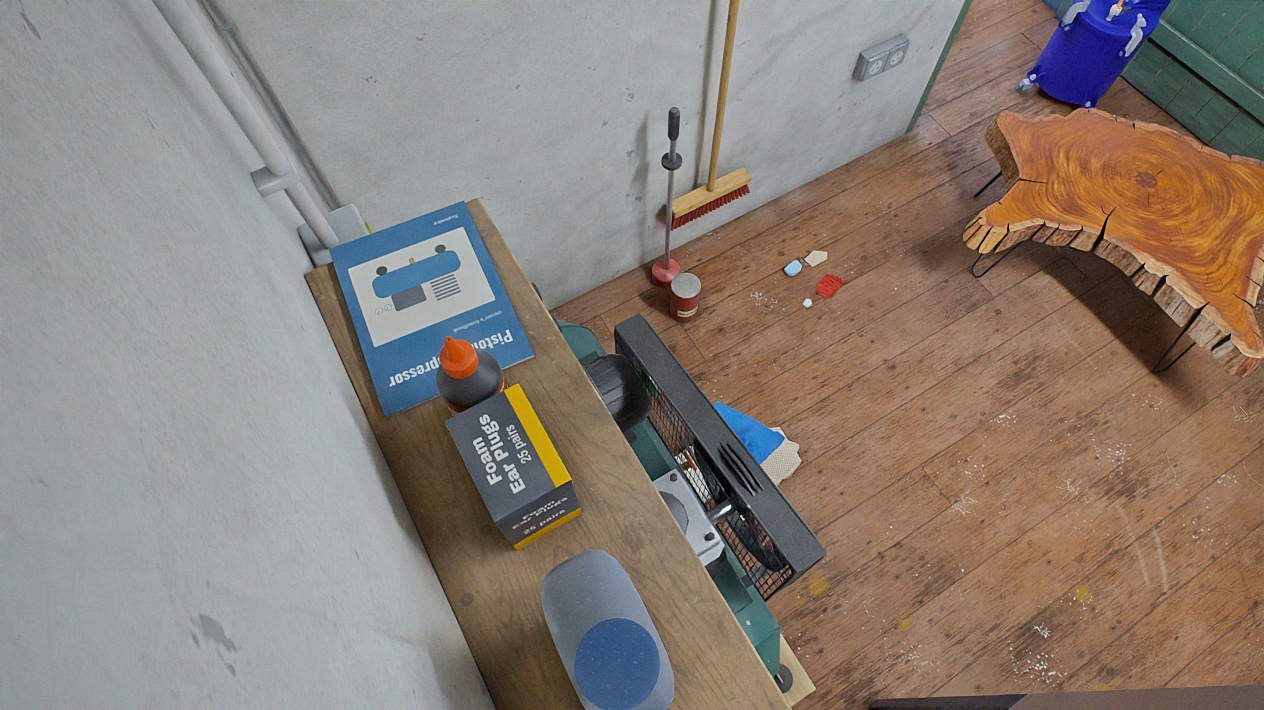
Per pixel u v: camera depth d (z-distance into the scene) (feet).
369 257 2.431
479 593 1.946
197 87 2.294
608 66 5.609
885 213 8.776
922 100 8.887
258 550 0.896
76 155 0.984
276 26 4.018
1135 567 6.842
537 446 1.782
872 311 8.130
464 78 4.974
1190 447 7.407
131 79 1.505
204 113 2.169
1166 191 7.498
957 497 7.144
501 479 1.743
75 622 0.517
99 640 0.532
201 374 1.018
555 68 5.339
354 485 1.578
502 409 1.827
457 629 1.870
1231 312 6.822
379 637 1.192
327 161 4.914
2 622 0.454
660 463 5.108
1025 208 7.380
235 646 0.720
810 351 7.888
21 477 0.541
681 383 4.500
